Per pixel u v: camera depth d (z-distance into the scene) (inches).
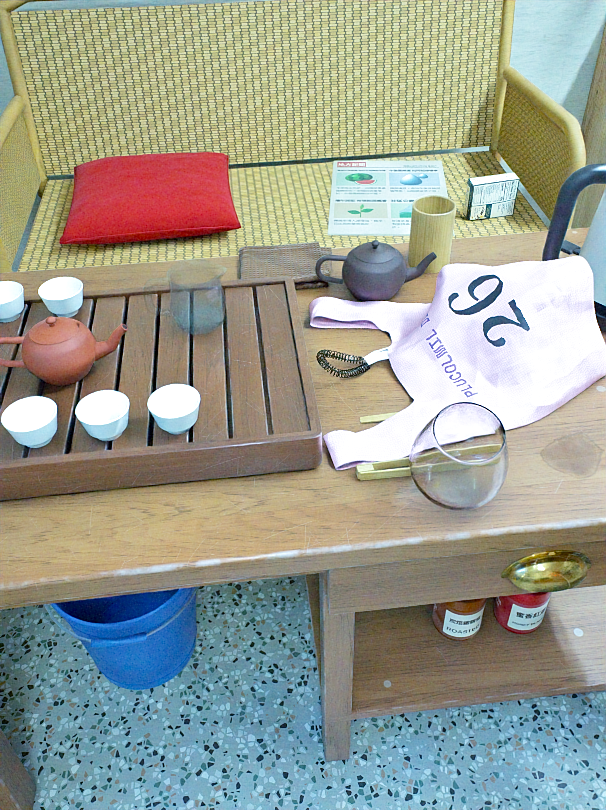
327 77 72.78
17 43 68.67
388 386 36.57
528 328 34.90
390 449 33.10
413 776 45.52
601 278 38.69
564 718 48.04
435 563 32.04
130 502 31.23
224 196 65.10
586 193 82.98
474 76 74.23
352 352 38.71
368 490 31.44
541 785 45.04
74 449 31.05
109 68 70.39
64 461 30.28
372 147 76.41
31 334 33.18
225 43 70.42
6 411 30.83
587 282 35.43
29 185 69.87
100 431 30.43
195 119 73.31
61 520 30.58
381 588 32.81
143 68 70.69
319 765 46.10
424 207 44.13
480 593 33.95
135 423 32.18
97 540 29.76
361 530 29.84
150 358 35.64
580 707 48.56
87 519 30.59
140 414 32.62
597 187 80.40
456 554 30.25
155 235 63.05
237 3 68.97
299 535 29.71
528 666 44.38
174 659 48.97
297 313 37.91
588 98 80.81
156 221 62.37
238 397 33.34
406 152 82.67
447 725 47.80
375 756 46.44
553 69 78.69
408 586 32.94
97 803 44.81
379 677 44.01
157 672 48.68
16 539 29.90
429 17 71.27
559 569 32.18
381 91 73.93
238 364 35.15
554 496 30.99
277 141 75.12
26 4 69.31
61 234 66.02
